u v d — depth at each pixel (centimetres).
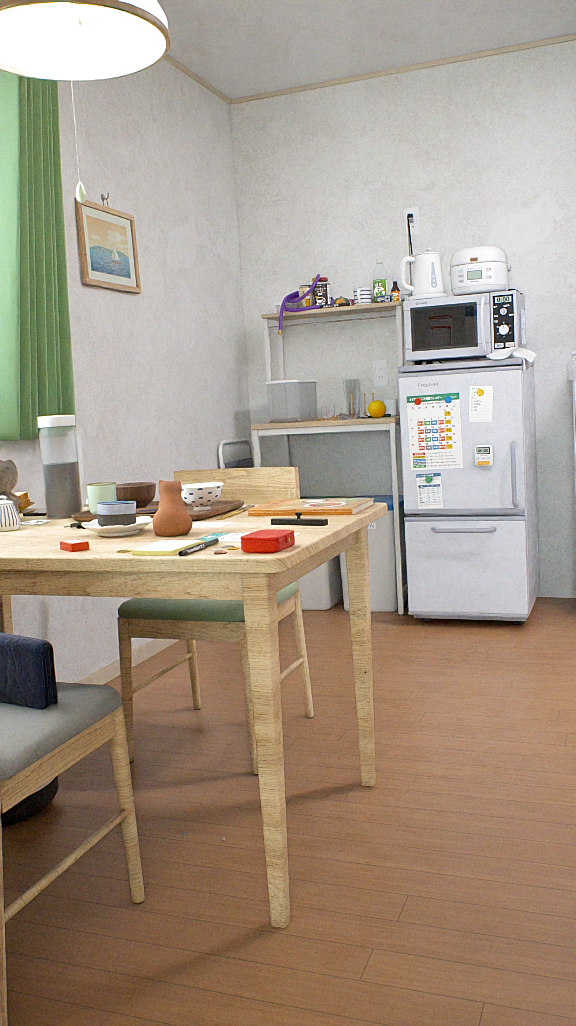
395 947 158.0
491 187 396.4
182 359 382.6
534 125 387.0
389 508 392.2
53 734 150.8
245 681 232.3
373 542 397.9
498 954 154.4
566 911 165.7
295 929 165.2
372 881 179.9
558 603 398.4
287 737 259.5
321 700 289.5
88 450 314.6
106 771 242.9
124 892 181.4
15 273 263.2
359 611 217.4
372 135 411.3
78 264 310.5
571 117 381.5
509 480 351.8
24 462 281.1
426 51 385.6
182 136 385.5
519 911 166.6
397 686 298.8
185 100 388.7
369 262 419.4
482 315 352.9
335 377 432.4
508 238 396.7
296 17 343.4
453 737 252.0
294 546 162.4
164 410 367.0
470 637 352.4
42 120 272.3
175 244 378.1
